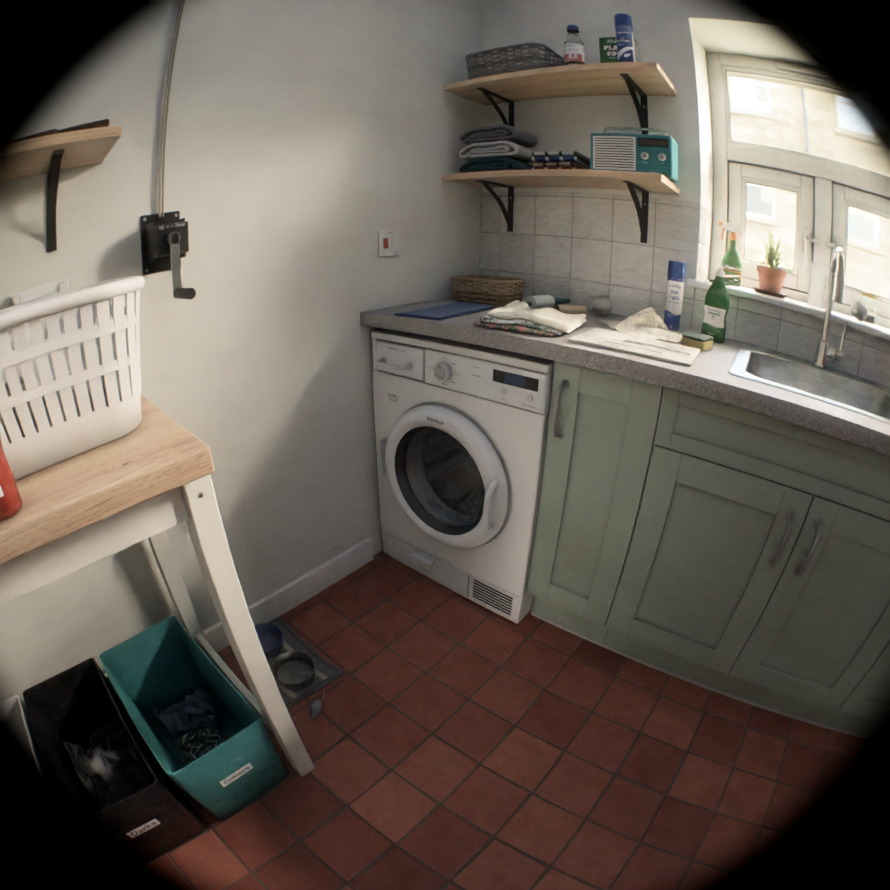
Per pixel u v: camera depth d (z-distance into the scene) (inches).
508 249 66.26
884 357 36.14
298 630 54.30
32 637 29.16
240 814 29.61
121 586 37.89
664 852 25.50
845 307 45.56
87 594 34.62
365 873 25.86
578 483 45.24
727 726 37.67
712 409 34.11
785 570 32.58
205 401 42.19
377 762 37.68
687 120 42.67
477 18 51.74
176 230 31.37
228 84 31.74
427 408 52.08
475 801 33.69
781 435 30.80
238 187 37.58
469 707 44.60
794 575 32.02
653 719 40.83
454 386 50.03
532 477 47.38
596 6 41.48
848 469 27.16
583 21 43.88
